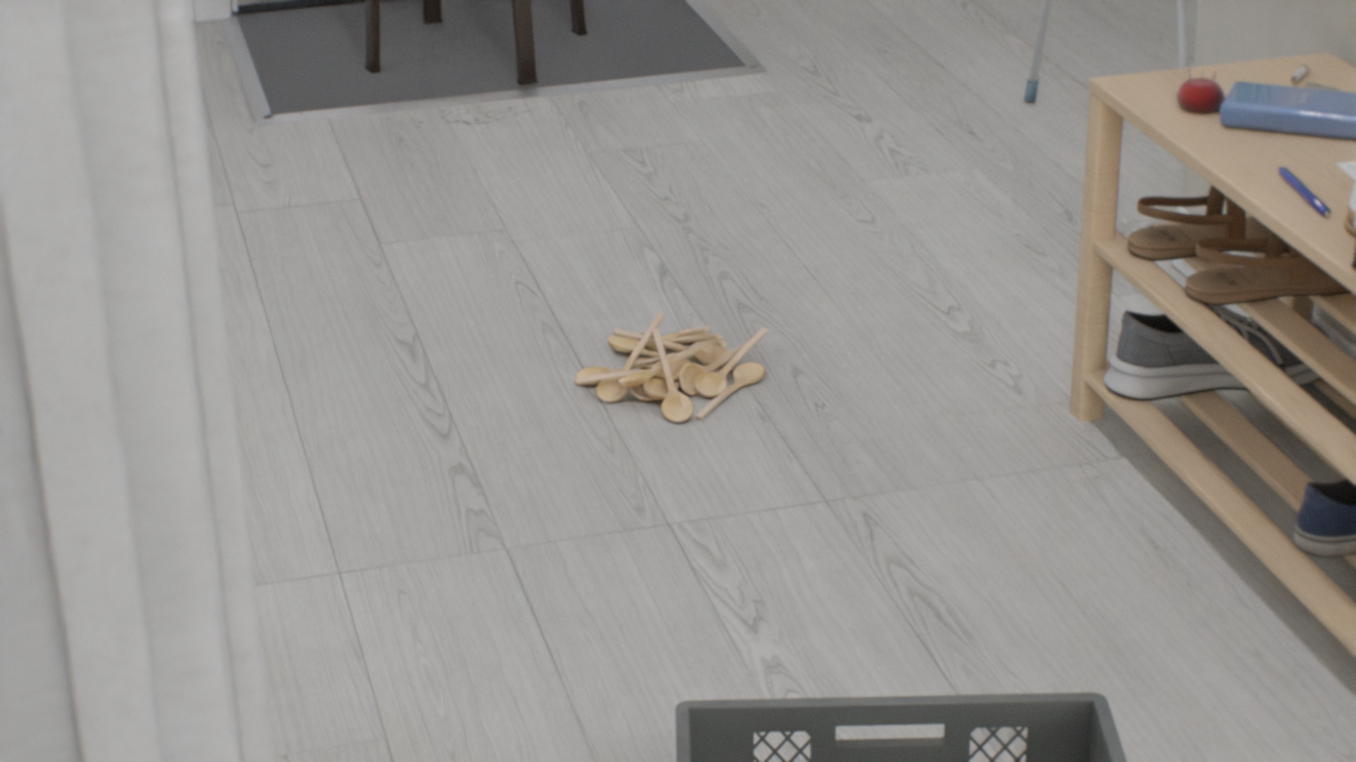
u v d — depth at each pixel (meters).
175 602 0.908
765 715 2.229
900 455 2.991
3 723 0.911
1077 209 3.715
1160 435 2.876
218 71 4.386
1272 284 2.781
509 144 4.016
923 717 2.232
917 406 3.113
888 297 3.426
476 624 2.648
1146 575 2.719
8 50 0.792
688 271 3.522
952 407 3.108
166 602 0.907
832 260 3.550
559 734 2.454
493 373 3.222
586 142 4.019
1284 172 2.579
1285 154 2.653
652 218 3.710
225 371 0.881
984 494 2.897
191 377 0.872
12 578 0.886
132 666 0.901
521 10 4.229
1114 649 2.581
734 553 2.779
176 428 0.878
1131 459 2.972
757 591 2.702
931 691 2.514
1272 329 2.725
